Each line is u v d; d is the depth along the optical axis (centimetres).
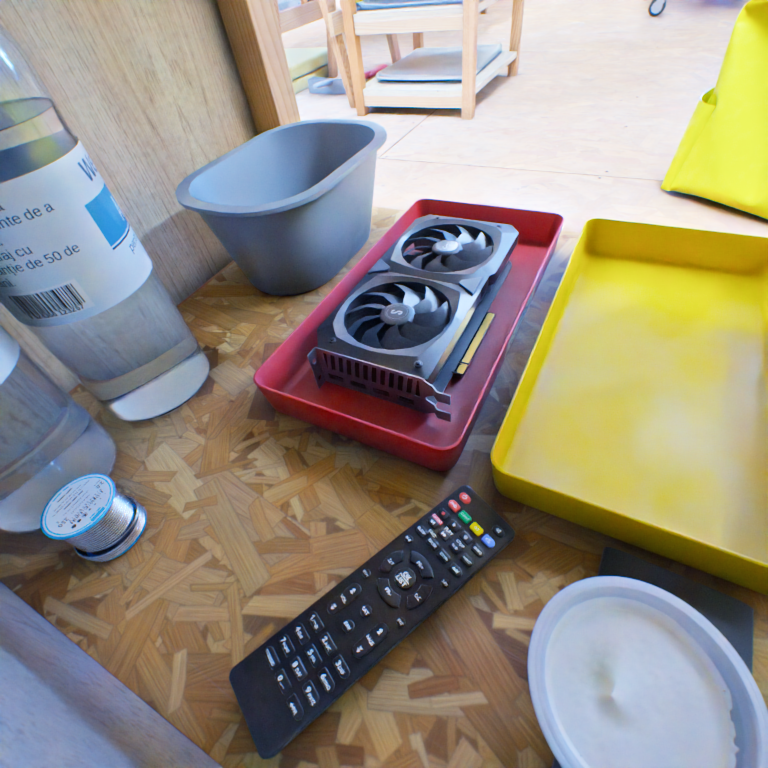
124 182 44.6
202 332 44.9
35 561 29.5
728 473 27.9
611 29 202.4
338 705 22.1
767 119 76.0
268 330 43.9
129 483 33.0
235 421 36.1
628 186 97.3
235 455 33.7
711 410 31.3
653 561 25.1
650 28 195.2
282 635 22.9
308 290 47.4
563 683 18.4
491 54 154.6
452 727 21.0
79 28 37.8
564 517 26.5
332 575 26.6
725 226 82.3
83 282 27.6
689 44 170.3
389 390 34.0
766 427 29.8
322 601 23.9
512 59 159.4
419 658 23.1
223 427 35.8
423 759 20.3
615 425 31.3
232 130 54.5
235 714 22.3
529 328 39.7
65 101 38.3
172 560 28.4
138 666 24.4
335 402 35.9
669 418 31.2
